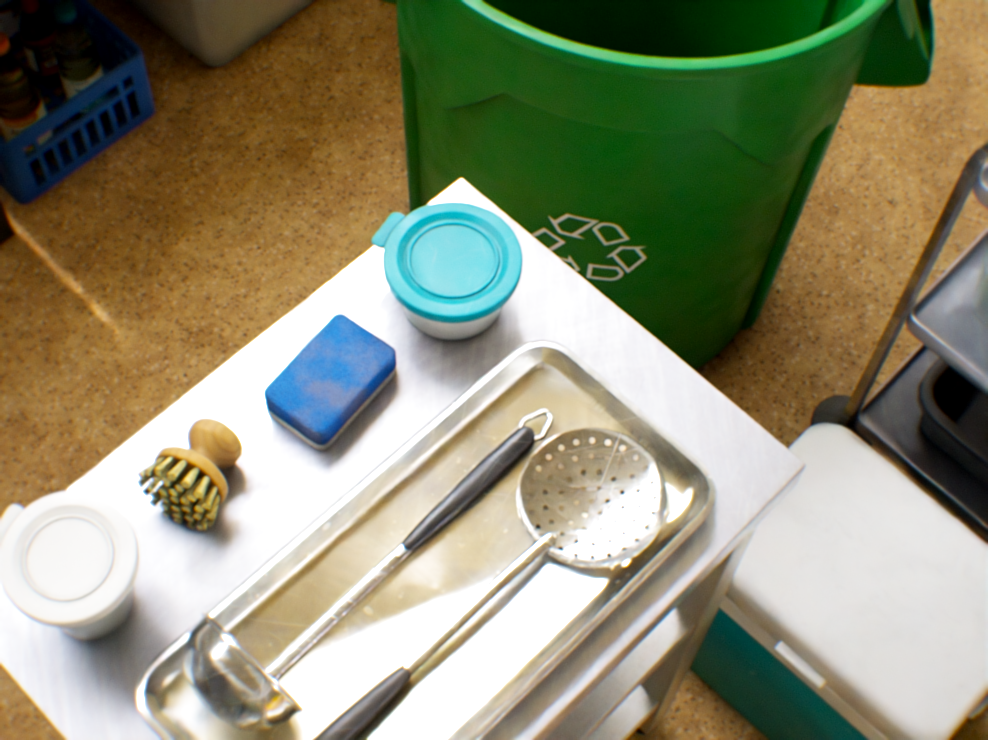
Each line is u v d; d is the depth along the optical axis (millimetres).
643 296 1910
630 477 1234
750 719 1917
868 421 1970
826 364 2210
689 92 1515
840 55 1574
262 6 2411
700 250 1839
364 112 2413
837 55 1567
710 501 1201
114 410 2121
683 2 2150
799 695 1739
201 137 2374
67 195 2307
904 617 1651
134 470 1220
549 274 1334
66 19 2175
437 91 1704
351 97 2427
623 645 1163
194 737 1106
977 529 1903
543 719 1130
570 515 1212
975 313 1754
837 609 1654
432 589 1177
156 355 2169
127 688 1127
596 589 1183
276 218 2300
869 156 2415
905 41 1692
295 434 1244
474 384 1246
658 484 1211
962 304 1759
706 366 2199
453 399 1267
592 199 1722
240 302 2221
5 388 2130
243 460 1229
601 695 1480
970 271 1784
